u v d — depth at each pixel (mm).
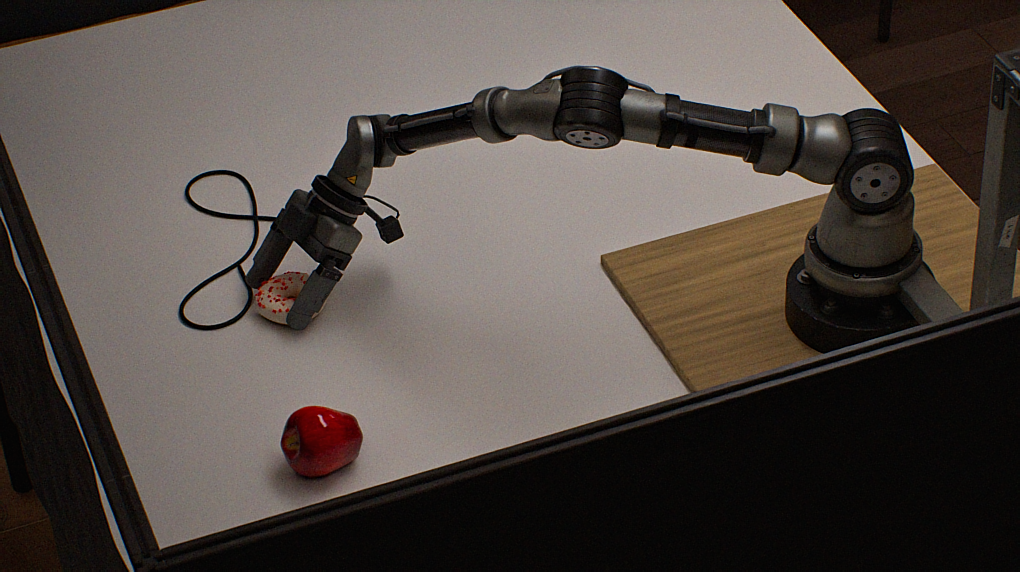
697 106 2483
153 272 2808
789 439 1728
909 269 2561
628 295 2709
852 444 1758
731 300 2690
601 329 2683
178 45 3212
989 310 1756
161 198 2928
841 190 2498
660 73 3100
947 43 4538
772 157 2475
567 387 2605
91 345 2703
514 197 2894
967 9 4633
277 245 2736
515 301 2731
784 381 1702
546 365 2637
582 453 1658
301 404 2603
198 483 2509
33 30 3240
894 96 4401
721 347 2625
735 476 1729
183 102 3098
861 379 1719
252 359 2669
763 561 1797
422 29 3215
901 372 1731
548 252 2803
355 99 3085
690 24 3193
